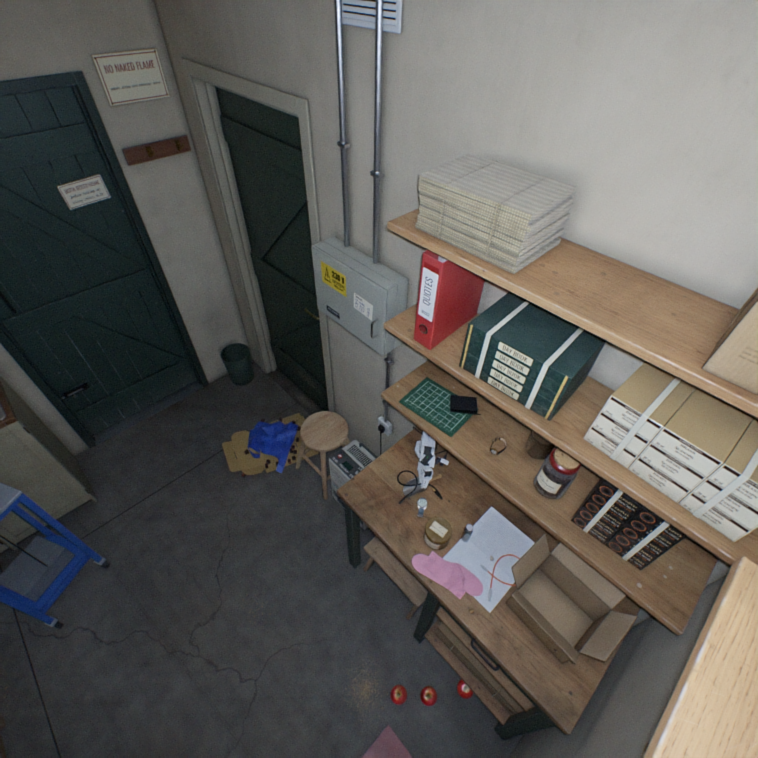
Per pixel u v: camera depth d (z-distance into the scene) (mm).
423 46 1074
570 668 1364
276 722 1931
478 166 1014
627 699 1187
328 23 1258
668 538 1028
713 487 842
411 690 2017
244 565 2411
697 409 895
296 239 2222
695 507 894
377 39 1133
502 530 1679
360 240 1665
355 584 2345
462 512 1732
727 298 860
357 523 2019
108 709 1959
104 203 2285
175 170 2364
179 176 2396
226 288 3015
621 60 797
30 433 2128
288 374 3375
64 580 2156
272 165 2040
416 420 1505
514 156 1041
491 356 1101
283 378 3434
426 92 1132
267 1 1396
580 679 1344
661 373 969
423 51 1080
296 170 1885
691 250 865
